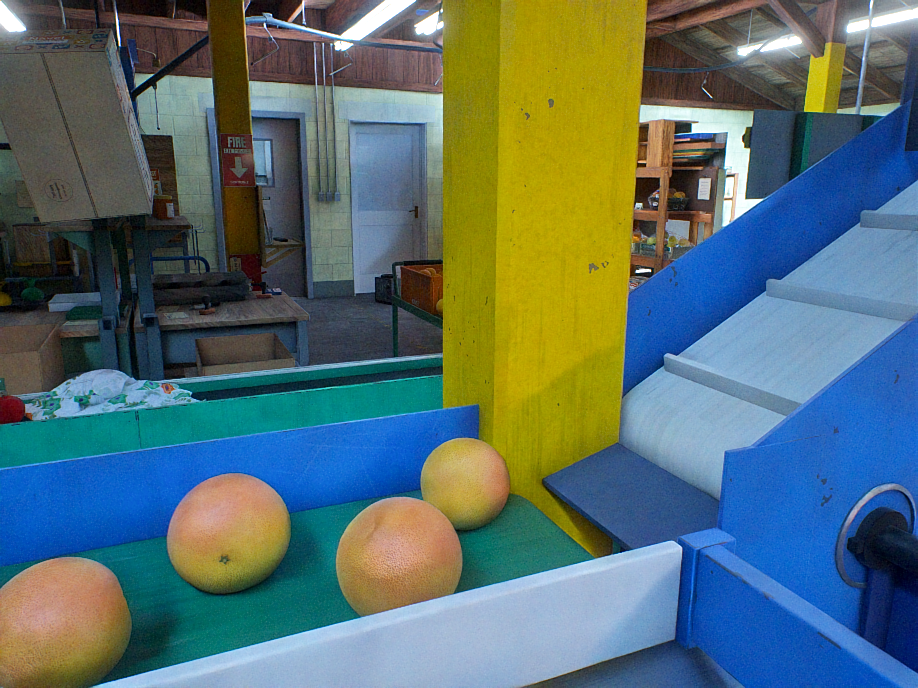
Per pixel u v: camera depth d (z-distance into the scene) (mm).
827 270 993
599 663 556
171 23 6962
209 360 2521
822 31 5714
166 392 1777
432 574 555
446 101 883
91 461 701
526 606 501
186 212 7450
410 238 8708
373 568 550
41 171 1928
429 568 553
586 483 833
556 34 747
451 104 869
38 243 6487
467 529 742
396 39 8012
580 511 790
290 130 7852
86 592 495
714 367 915
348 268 8294
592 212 814
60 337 2380
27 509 687
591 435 884
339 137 7927
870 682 422
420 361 2173
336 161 7971
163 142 5147
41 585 488
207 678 414
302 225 8085
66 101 1839
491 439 843
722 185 6506
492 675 502
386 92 8034
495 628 494
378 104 8023
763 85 10097
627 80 795
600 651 541
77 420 1412
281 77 7526
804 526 624
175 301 2907
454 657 484
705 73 9840
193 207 7467
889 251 965
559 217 797
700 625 557
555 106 765
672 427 857
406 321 6899
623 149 812
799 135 2671
